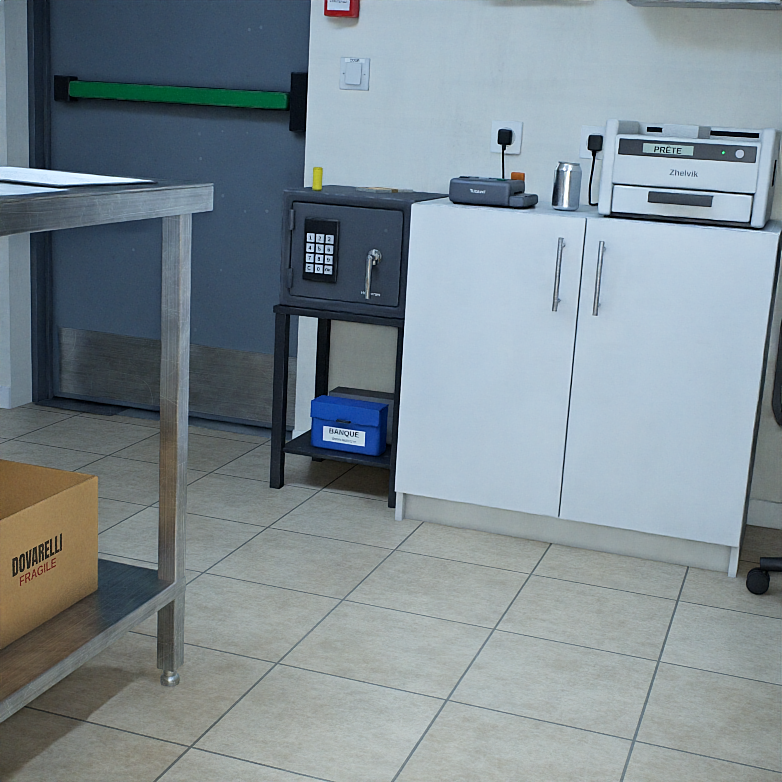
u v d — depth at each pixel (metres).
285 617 2.429
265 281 3.700
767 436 3.116
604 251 2.717
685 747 2.012
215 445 3.612
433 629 2.413
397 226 2.986
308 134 3.370
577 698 2.160
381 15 3.235
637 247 2.691
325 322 3.410
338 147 3.349
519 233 2.774
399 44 3.234
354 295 3.060
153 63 3.681
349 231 3.030
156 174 3.752
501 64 3.155
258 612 2.445
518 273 2.793
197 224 3.739
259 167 3.632
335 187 3.250
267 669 2.202
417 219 2.848
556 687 2.197
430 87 3.229
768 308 2.624
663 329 2.708
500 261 2.801
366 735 1.990
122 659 2.208
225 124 3.641
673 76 3.019
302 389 3.532
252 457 3.512
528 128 3.164
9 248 3.779
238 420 3.827
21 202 1.481
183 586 2.091
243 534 2.882
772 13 2.916
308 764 1.892
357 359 3.455
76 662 1.792
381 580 2.649
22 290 3.869
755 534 3.097
